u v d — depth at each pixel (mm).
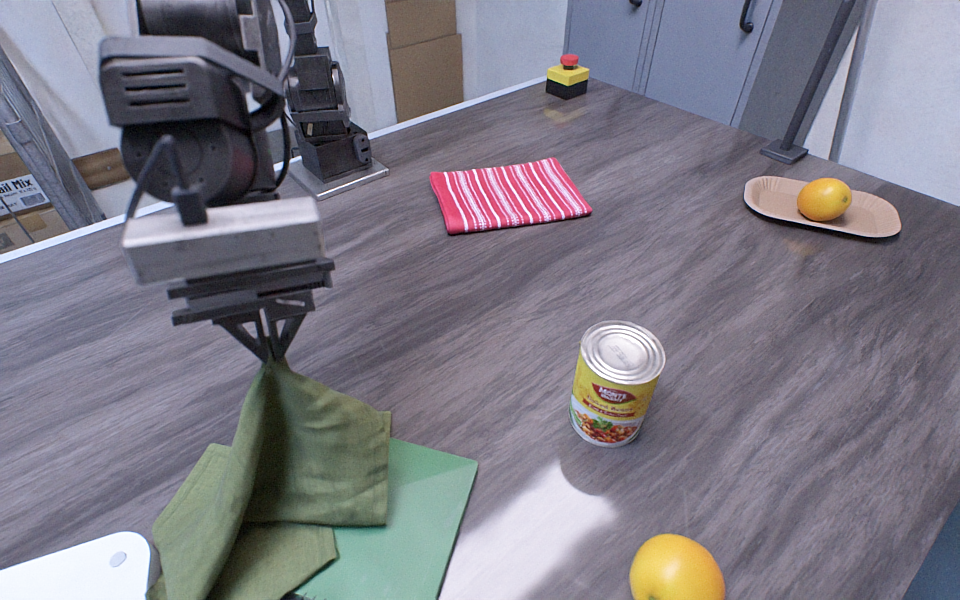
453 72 2494
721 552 419
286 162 344
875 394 531
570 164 914
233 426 520
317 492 416
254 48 308
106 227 802
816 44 1209
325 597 390
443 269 701
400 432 510
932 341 584
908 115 1291
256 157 315
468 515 447
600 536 431
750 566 411
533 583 405
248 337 364
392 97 2429
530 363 573
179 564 375
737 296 647
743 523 436
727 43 1134
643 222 774
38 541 438
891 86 1294
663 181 862
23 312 655
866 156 1403
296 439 414
